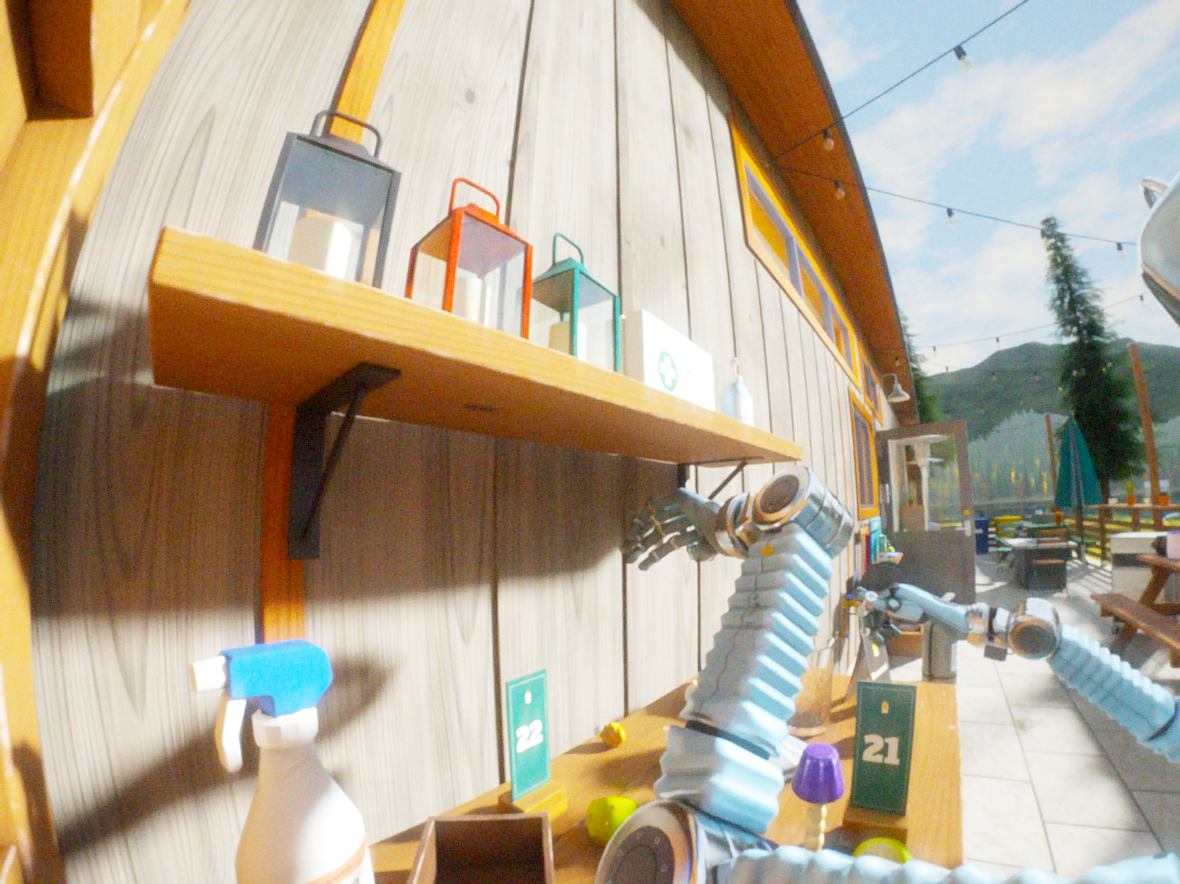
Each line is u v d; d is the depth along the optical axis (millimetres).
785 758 533
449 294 364
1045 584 4667
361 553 471
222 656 222
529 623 657
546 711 499
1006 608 4129
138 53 210
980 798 1368
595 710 750
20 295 171
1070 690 2056
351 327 238
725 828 204
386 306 256
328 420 455
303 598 408
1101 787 1194
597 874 213
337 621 438
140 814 251
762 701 262
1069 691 2046
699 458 894
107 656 262
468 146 630
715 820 211
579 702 721
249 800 328
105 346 282
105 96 194
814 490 338
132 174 289
